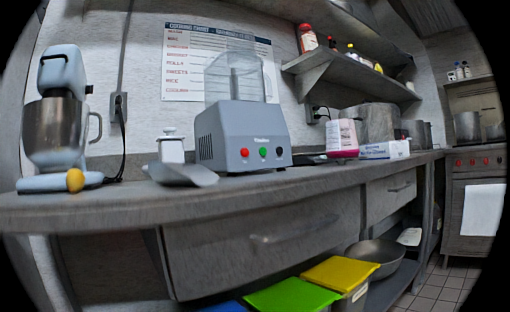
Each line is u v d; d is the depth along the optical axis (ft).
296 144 4.088
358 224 1.726
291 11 3.772
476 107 3.987
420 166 6.264
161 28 2.936
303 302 1.994
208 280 1.063
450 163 3.596
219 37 3.416
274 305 2.014
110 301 2.309
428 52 5.355
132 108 2.728
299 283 2.421
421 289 3.271
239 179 1.520
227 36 3.493
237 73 3.548
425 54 5.487
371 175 1.754
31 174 1.929
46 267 1.880
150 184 1.649
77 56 1.304
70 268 2.089
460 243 3.105
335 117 4.735
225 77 3.435
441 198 5.057
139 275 2.597
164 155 2.338
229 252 1.136
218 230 1.115
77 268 2.147
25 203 0.603
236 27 3.610
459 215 3.231
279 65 4.026
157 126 2.898
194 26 3.198
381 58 5.750
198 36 3.230
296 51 4.294
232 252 1.144
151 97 2.866
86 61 2.367
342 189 1.629
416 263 3.231
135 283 2.549
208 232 1.088
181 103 3.082
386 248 3.698
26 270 1.417
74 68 1.284
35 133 1.027
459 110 4.564
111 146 2.569
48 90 1.186
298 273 3.979
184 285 0.997
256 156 2.004
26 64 1.721
